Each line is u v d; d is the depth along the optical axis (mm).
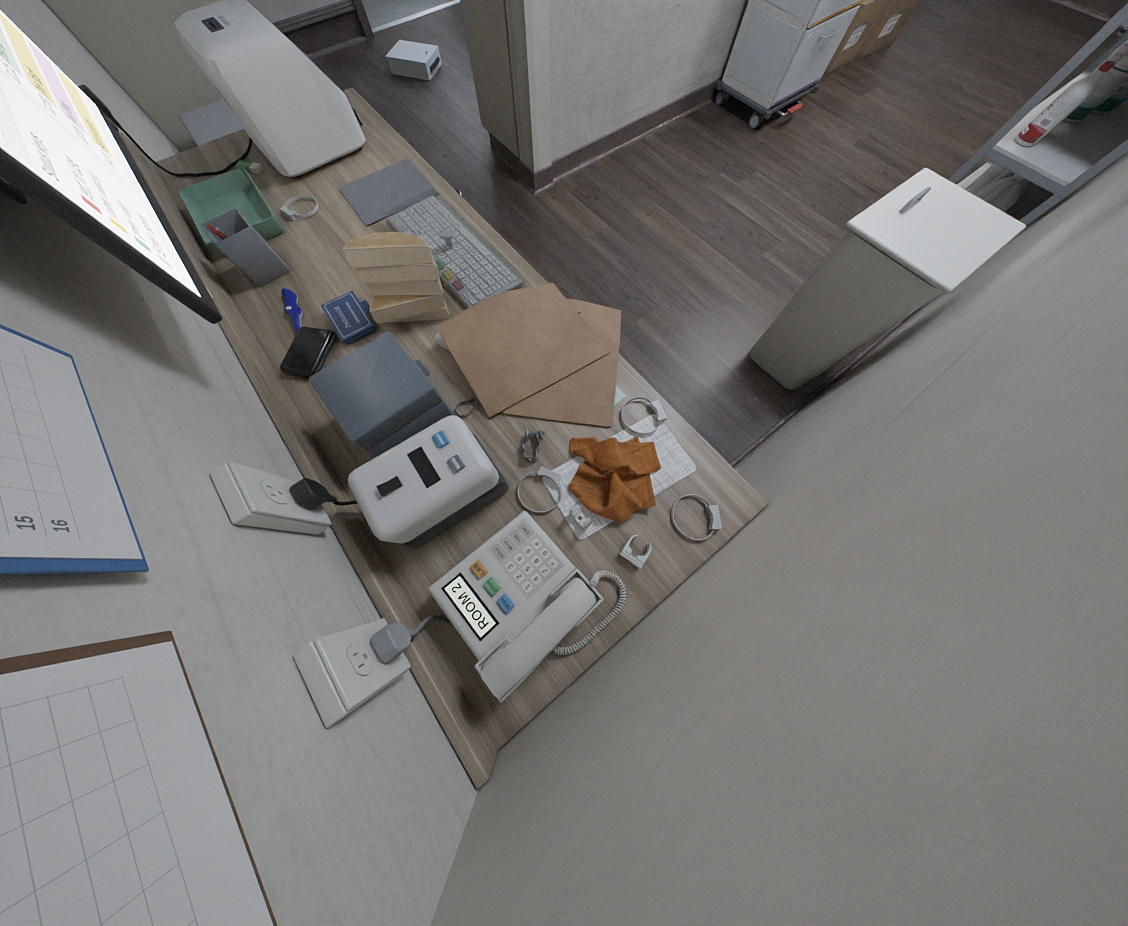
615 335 636
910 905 95
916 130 2089
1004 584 157
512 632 431
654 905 143
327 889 195
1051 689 114
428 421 536
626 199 1874
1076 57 1086
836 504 362
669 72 1858
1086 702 106
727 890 129
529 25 1312
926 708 135
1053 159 1267
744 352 1536
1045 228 1026
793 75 1850
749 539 460
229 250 603
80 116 386
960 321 724
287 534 371
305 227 732
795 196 1886
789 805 139
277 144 713
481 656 415
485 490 460
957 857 97
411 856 253
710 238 1775
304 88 679
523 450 560
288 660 270
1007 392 312
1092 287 385
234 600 263
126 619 195
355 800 243
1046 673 118
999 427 271
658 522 521
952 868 96
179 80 1205
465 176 1934
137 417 296
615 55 1614
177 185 776
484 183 1915
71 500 197
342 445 562
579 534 513
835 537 303
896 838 109
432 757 342
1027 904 83
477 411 584
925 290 909
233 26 616
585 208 1849
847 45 2188
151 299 441
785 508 467
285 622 292
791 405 1446
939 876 96
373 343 507
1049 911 80
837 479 424
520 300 619
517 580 459
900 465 336
